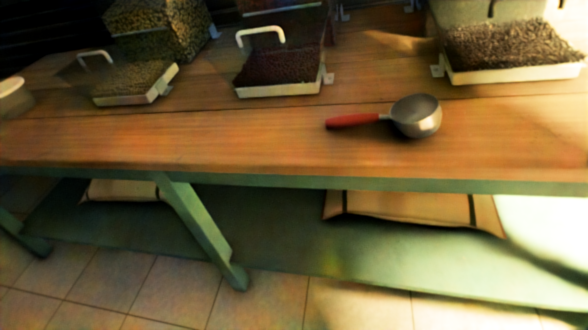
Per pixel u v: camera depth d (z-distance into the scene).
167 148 0.634
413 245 0.815
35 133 0.826
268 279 1.008
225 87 0.775
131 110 0.799
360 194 0.854
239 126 0.635
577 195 0.452
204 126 0.664
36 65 1.315
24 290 1.196
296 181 0.584
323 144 0.537
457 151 0.458
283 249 0.893
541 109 0.482
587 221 0.760
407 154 0.476
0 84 0.967
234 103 0.708
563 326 0.746
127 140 0.693
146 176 0.701
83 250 1.281
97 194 1.150
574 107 0.470
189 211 0.746
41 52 1.620
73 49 1.538
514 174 0.423
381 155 0.487
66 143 0.746
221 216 1.037
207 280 1.054
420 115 0.524
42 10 1.446
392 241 0.836
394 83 0.624
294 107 0.642
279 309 0.929
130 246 1.028
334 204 0.893
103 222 1.142
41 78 1.166
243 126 0.632
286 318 0.906
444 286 0.725
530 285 0.687
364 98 0.609
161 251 0.985
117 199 1.158
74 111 0.875
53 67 1.237
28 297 1.167
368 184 0.543
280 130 0.594
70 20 1.441
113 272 1.165
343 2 1.104
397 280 0.759
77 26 1.458
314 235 0.904
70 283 1.172
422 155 0.468
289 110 0.637
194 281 1.062
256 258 0.891
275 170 0.538
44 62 1.322
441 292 0.725
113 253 1.233
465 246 0.782
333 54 0.775
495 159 0.432
